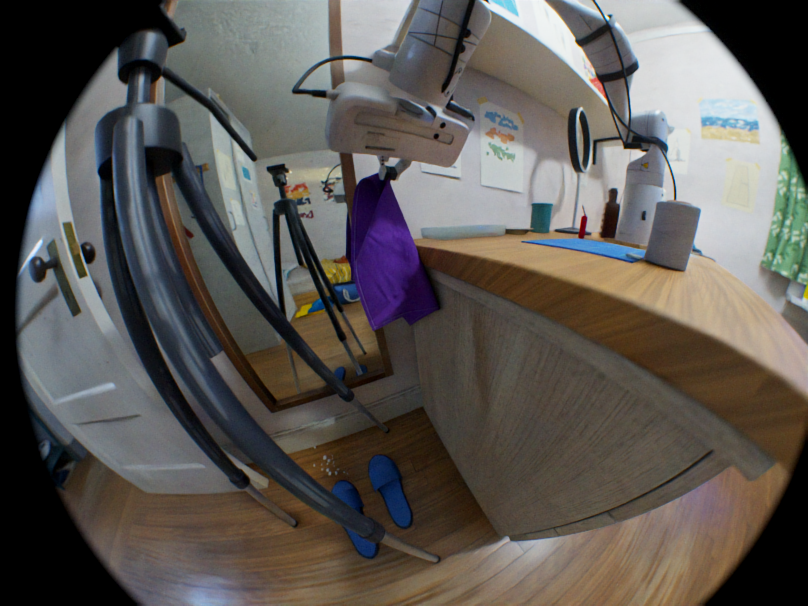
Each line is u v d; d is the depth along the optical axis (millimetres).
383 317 334
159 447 248
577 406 138
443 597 230
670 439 63
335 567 291
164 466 267
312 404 583
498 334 226
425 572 293
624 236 320
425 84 122
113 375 143
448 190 478
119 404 159
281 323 236
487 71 331
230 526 312
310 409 588
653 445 74
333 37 179
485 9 55
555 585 197
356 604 206
